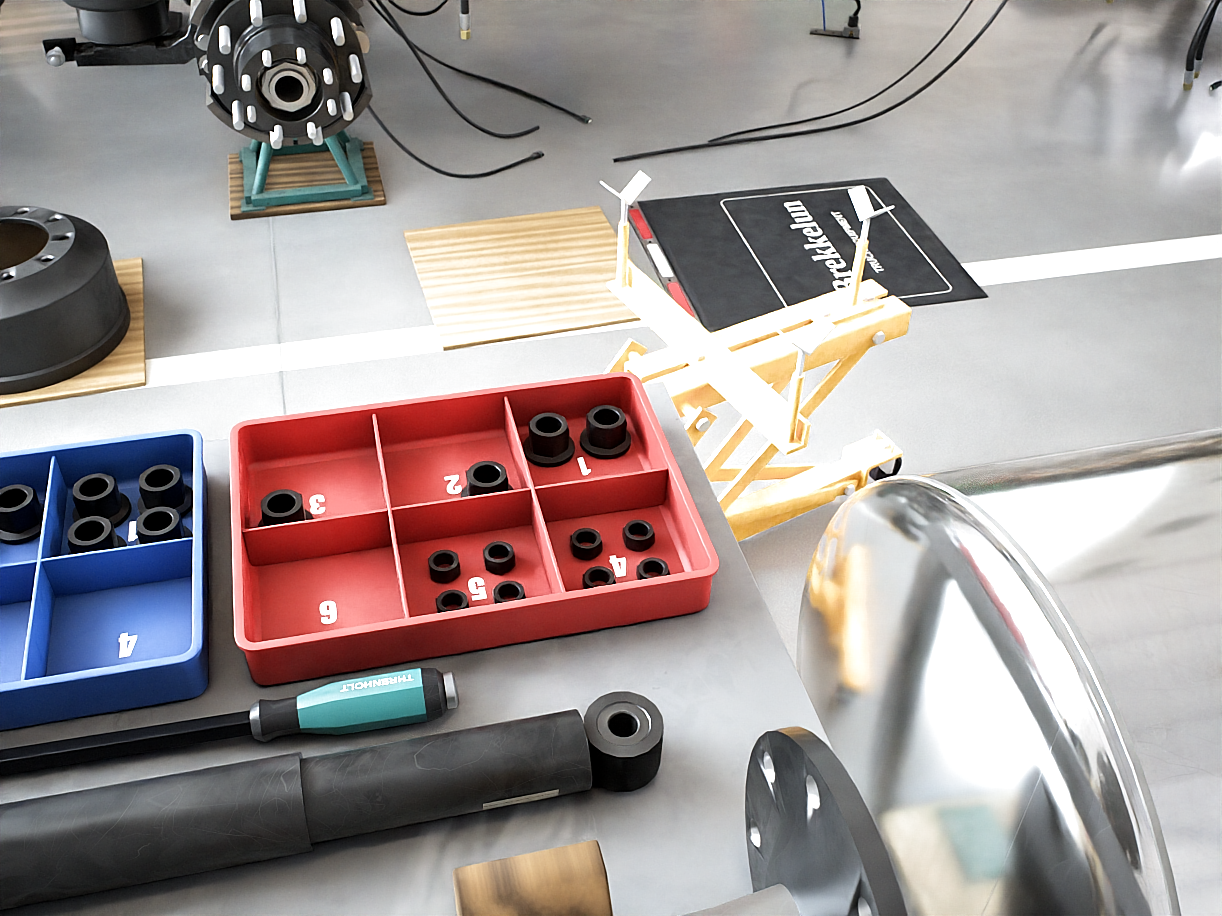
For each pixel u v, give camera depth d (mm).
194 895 757
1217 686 863
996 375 2712
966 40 4166
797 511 2289
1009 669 911
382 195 3200
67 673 823
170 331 2752
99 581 937
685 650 919
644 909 759
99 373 2609
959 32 4219
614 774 801
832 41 4121
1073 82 3930
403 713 839
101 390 2573
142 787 747
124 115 3563
